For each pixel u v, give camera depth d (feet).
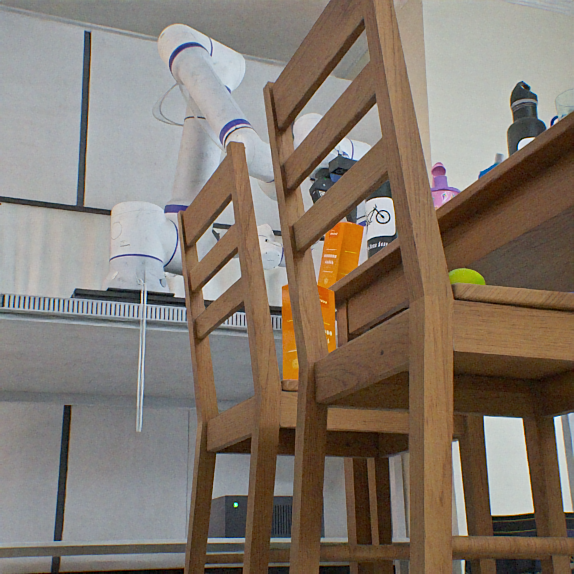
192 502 5.816
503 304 3.376
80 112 13.574
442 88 14.332
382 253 5.948
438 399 3.147
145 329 8.378
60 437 12.116
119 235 8.659
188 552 5.705
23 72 13.443
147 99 14.030
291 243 4.433
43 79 13.521
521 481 12.770
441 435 3.112
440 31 14.648
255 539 4.669
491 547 3.078
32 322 8.072
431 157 13.871
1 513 11.612
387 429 5.131
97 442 12.263
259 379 4.938
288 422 4.921
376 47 3.552
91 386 11.595
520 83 5.769
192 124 9.265
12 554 9.683
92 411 12.357
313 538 4.042
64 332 8.964
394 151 3.433
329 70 4.083
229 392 12.185
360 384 3.803
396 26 3.574
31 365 10.350
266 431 4.851
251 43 16.657
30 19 13.729
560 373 4.578
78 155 13.363
